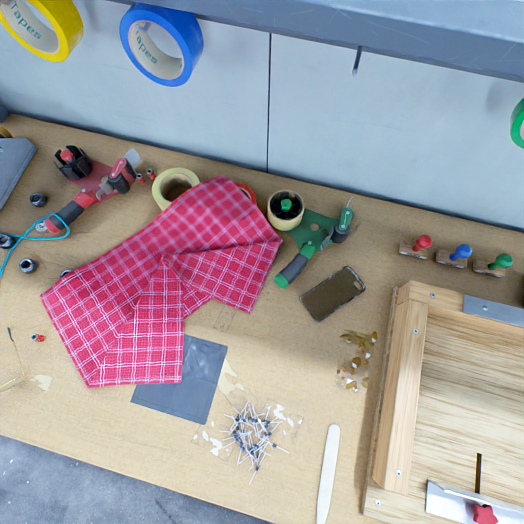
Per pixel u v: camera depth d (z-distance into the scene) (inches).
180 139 32.19
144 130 32.39
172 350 26.40
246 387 25.67
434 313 26.34
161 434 24.57
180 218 29.15
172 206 28.46
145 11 16.21
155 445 24.33
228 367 26.15
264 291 28.19
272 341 26.82
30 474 54.39
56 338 26.83
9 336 26.86
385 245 29.63
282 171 32.60
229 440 24.45
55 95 31.00
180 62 19.85
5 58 28.12
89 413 25.01
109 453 24.14
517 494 22.80
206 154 33.37
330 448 24.13
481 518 21.41
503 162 24.28
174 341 26.63
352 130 25.28
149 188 31.46
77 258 29.10
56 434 24.54
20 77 29.92
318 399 25.40
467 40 7.67
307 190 31.46
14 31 19.33
